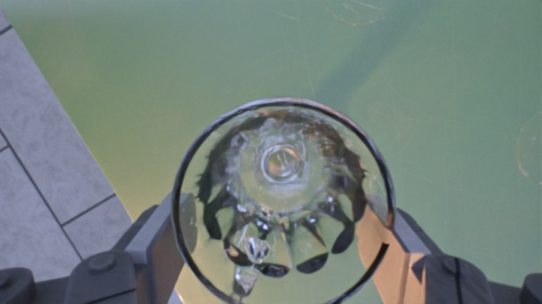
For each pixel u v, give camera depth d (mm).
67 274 968
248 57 202
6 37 916
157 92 205
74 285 59
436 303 56
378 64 200
